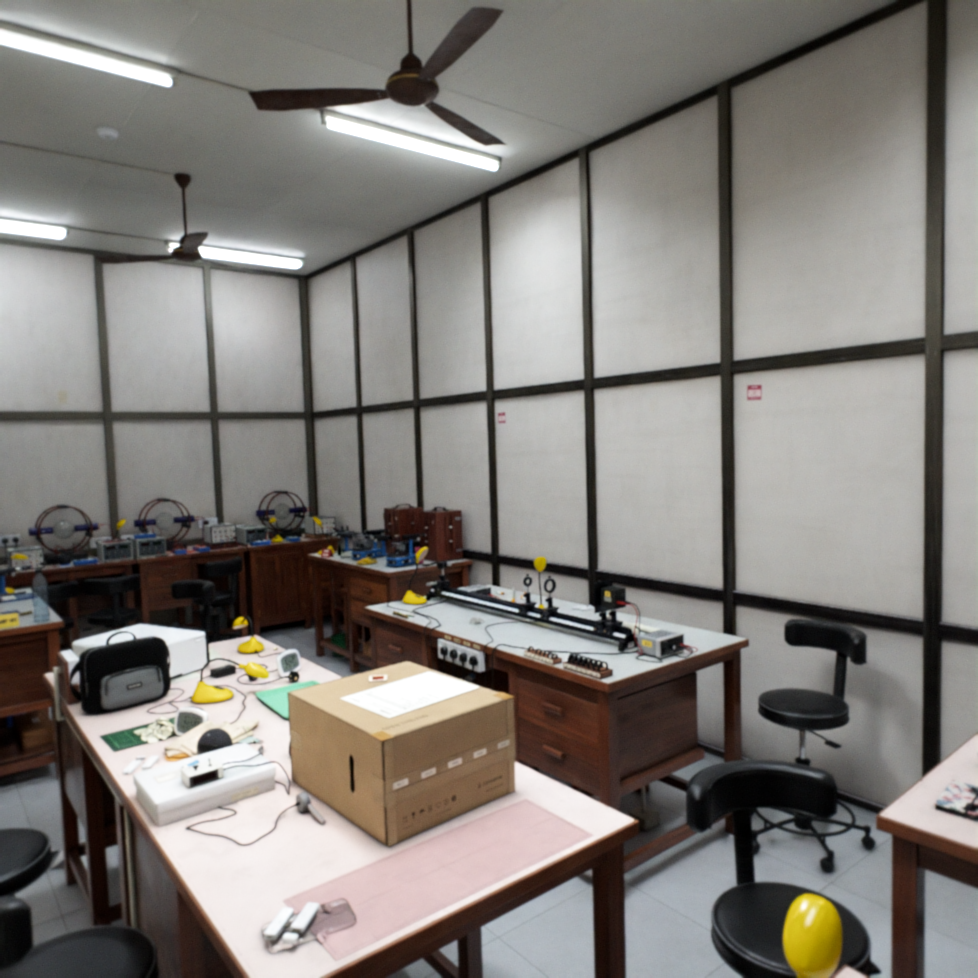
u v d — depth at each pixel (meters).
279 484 7.807
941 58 3.074
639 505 4.524
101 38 3.296
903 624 3.336
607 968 1.750
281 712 2.494
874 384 3.393
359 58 3.532
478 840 1.681
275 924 1.371
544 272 5.047
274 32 3.290
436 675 2.096
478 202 5.554
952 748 3.233
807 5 3.209
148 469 7.015
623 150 4.447
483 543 5.775
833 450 3.561
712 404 4.074
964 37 3.028
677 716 3.104
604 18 3.260
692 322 4.141
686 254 4.144
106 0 3.023
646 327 4.396
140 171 4.855
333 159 4.753
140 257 4.990
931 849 1.684
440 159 4.807
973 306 3.063
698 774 1.984
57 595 5.568
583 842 1.661
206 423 7.329
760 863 3.106
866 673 3.505
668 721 3.068
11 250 6.295
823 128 3.501
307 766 1.935
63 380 6.562
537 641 3.356
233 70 3.607
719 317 4.005
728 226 3.898
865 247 3.386
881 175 3.312
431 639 3.719
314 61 3.547
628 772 2.925
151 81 3.689
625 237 4.477
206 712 2.334
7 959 1.404
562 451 5.021
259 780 1.935
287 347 7.813
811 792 1.969
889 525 3.381
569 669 2.918
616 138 4.465
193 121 4.148
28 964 1.688
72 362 6.600
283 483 7.834
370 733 1.690
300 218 5.941
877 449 3.401
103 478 6.782
